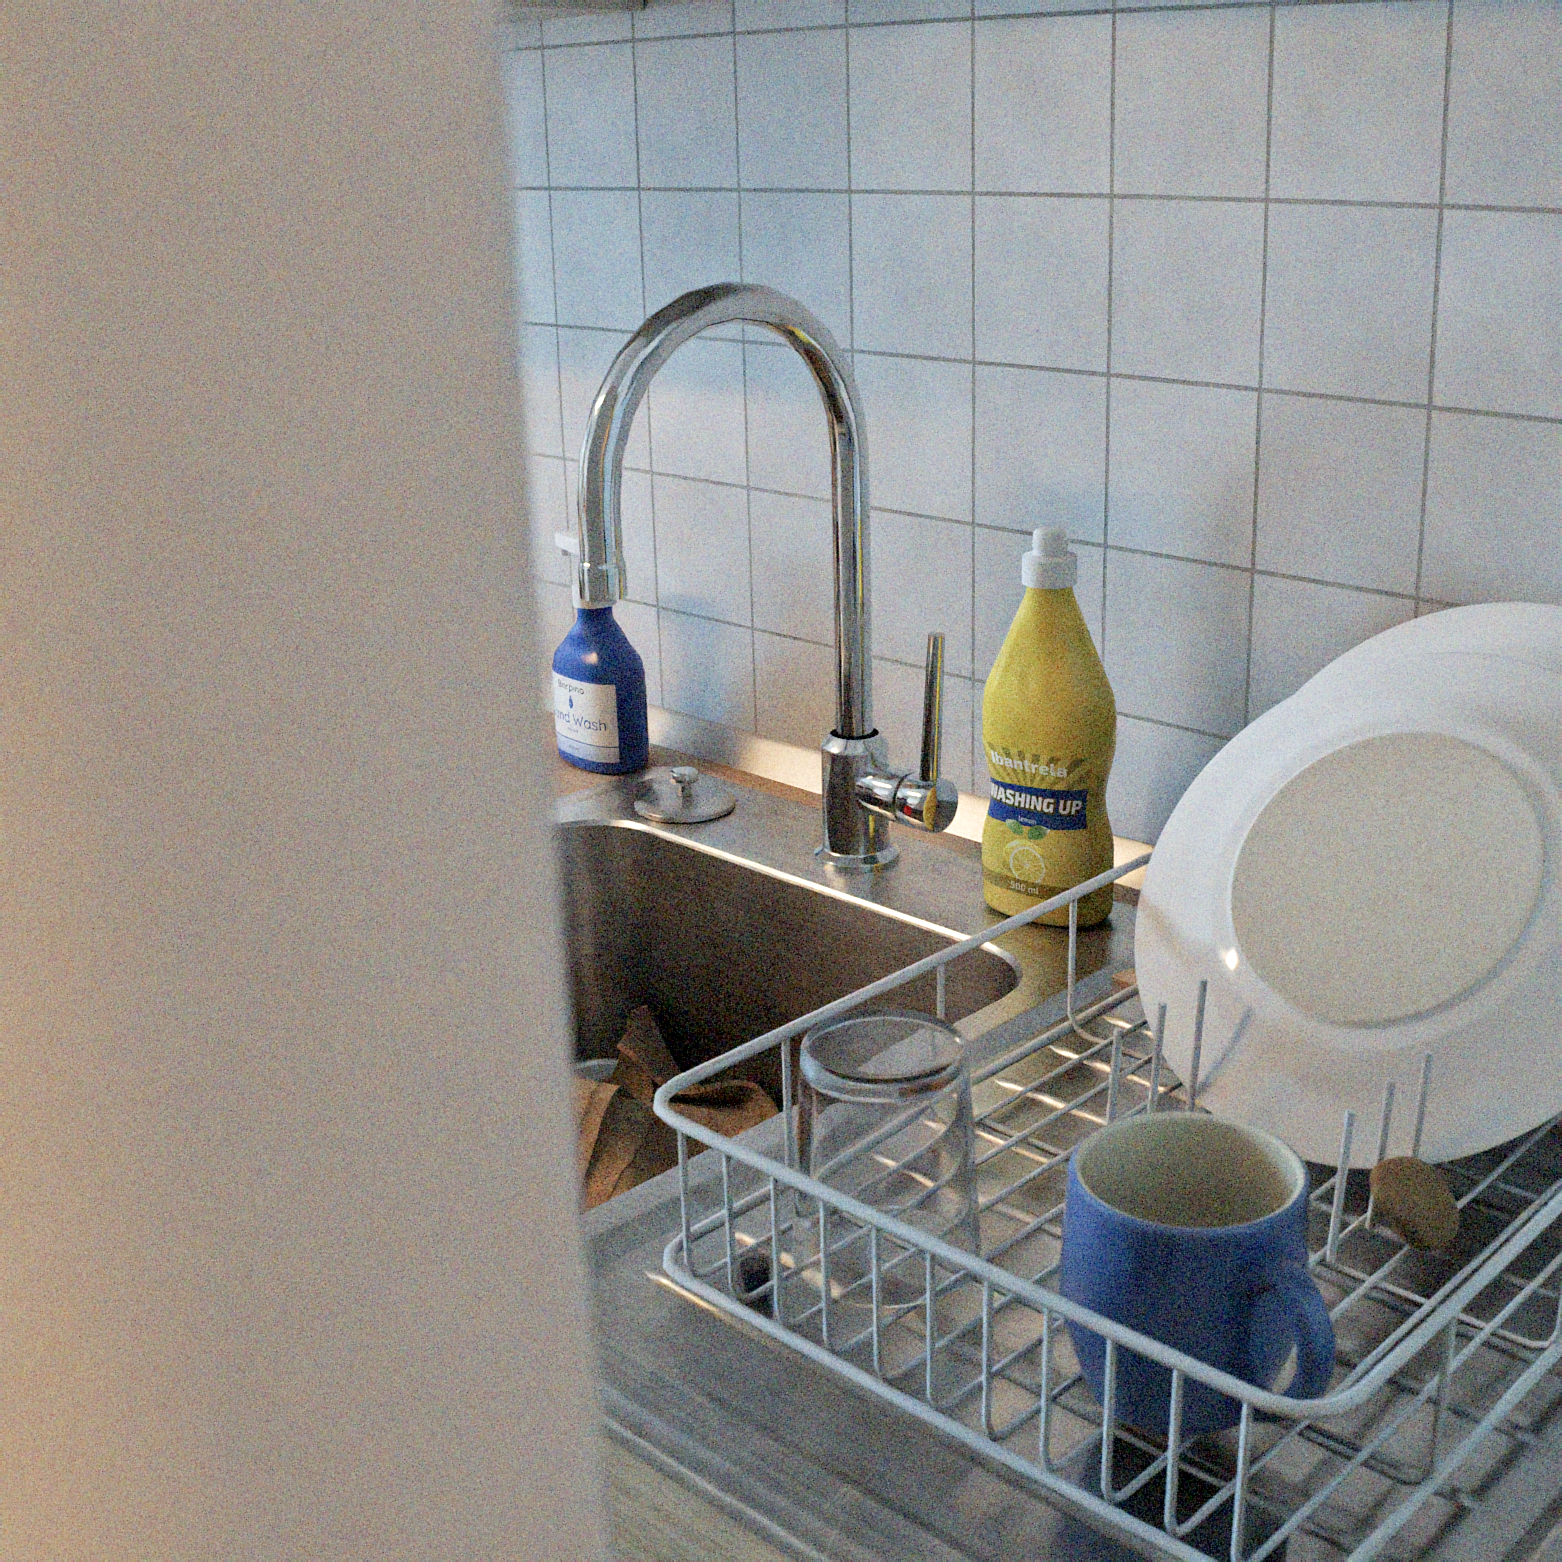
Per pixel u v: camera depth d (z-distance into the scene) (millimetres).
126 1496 163
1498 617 937
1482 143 917
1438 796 856
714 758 1403
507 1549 198
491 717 175
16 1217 151
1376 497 1004
